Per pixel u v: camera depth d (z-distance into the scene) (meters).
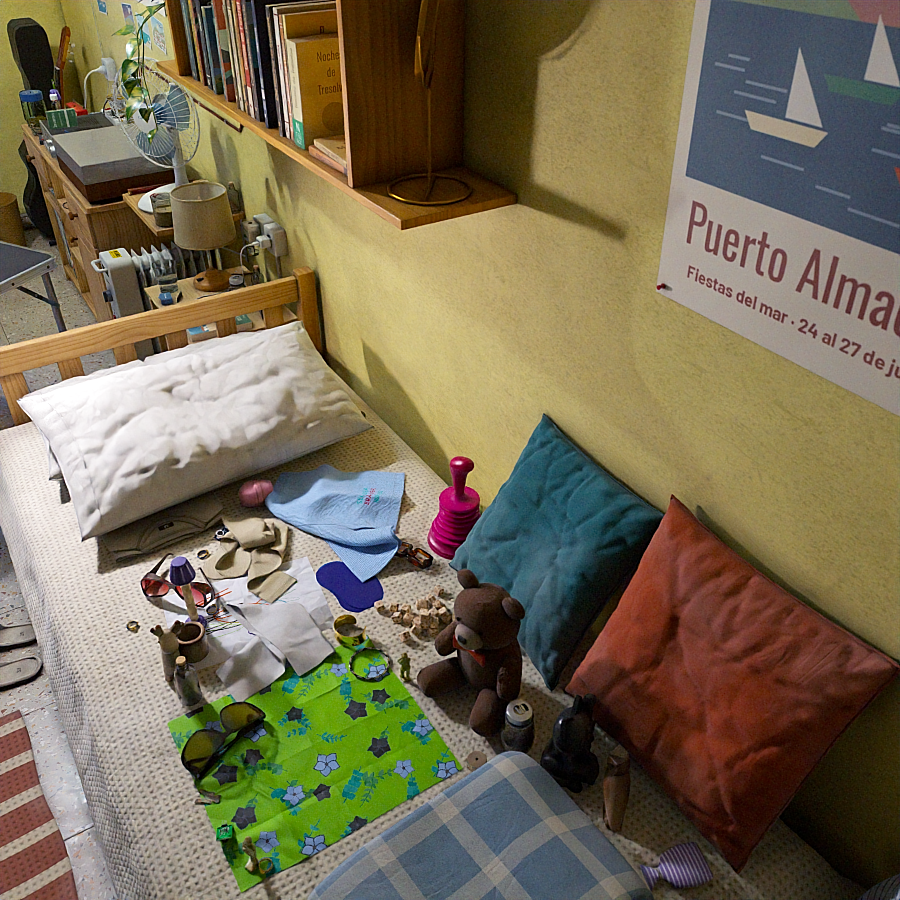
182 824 1.325
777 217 1.088
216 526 1.884
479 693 1.482
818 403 1.125
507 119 1.503
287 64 1.699
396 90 1.516
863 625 1.177
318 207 2.342
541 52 1.373
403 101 1.533
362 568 1.771
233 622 1.659
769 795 1.206
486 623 1.376
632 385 1.438
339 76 1.707
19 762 2.082
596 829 1.258
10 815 1.972
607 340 1.458
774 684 1.199
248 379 2.025
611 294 1.412
